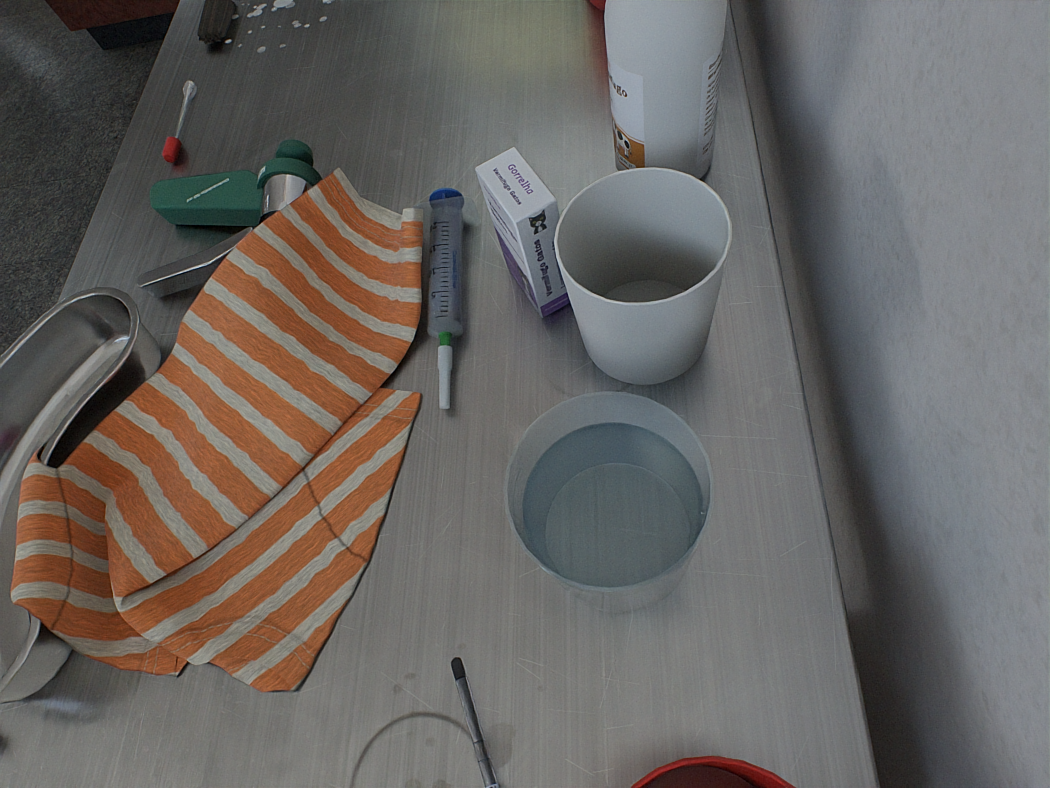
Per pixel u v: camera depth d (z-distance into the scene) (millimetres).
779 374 347
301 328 388
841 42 342
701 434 340
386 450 368
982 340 222
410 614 327
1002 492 215
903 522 300
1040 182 186
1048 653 196
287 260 405
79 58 2273
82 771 324
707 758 204
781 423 335
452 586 330
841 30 341
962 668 252
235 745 315
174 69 584
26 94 2234
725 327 365
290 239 413
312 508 361
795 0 423
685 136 375
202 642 327
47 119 2142
